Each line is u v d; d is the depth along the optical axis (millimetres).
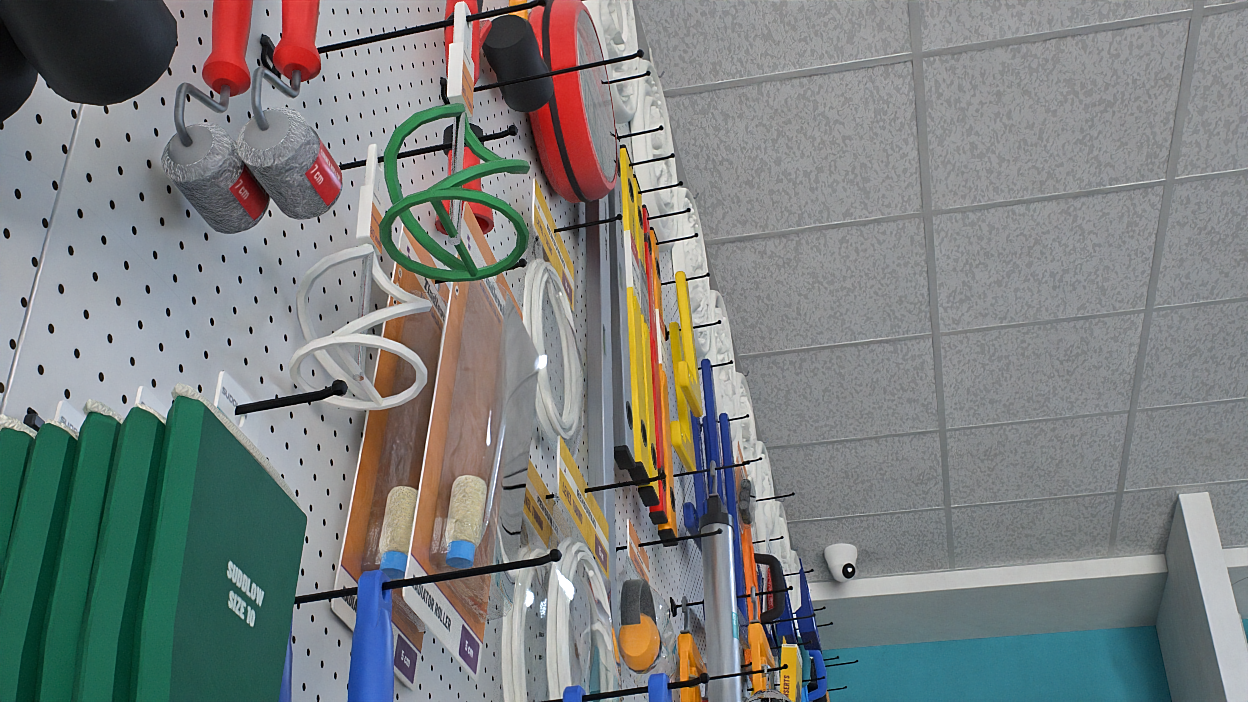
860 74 3313
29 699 589
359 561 1096
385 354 1173
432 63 1472
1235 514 5291
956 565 5687
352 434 1140
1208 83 3343
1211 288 4052
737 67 3292
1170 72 3311
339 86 1202
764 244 3871
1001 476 5033
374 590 884
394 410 1185
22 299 728
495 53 1623
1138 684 5907
